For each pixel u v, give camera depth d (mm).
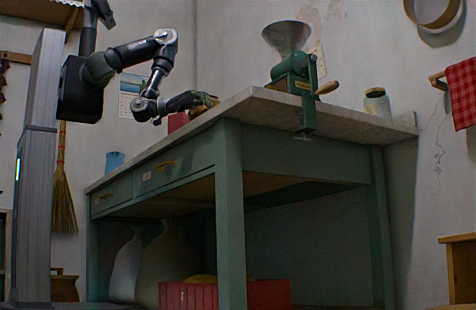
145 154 1793
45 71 1462
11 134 2424
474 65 1349
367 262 1756
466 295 1204
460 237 1171
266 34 1410
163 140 1656
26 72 2547
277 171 1442
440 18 1478
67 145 2602
